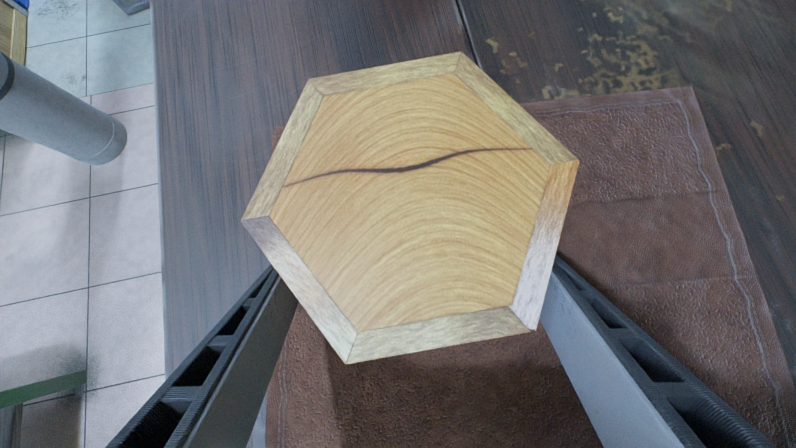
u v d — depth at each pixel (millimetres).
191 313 122
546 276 77
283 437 109
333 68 145
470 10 149
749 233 120
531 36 144
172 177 136
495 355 111
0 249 1047
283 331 88
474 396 109
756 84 134
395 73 92
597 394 64
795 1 142
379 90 91
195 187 134
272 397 112
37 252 1039
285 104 142
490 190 83
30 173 1106
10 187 1097
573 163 83
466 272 78
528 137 86
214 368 61
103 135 1038
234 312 74
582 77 138
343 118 89
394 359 113
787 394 105
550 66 140
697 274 115
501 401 108
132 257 1021
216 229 130
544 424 106
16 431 796
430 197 83
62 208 1071
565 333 76
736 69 136
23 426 920
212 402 56
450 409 108
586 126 130
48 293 1006
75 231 1050
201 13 155
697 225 119
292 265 80
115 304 989
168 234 130
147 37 1218
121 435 50
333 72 144
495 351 112
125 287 1000
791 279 116
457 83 90
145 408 54
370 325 76
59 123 917
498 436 106
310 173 86
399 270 79
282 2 155
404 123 88
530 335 112
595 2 147
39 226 1060
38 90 857
